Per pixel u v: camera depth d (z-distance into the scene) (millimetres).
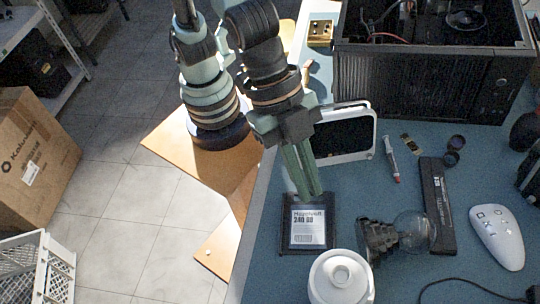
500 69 705
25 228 1826
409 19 869
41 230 1549
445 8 1033
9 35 1983
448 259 660
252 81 447
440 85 768
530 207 696
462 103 792
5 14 2073
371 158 795
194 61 789
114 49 2737
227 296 676
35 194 1794
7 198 1640
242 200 1239
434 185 731
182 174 1950
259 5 386
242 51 412
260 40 401
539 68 839
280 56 410
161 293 1580
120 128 2223
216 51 799
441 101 833
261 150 985
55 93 2296
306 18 1163
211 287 1567
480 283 628
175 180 1932
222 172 959
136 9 3045
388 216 725
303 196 509
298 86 429
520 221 683
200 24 747
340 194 769
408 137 827
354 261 612
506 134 801
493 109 783
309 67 1014
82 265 1710
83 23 2712
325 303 579
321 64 1020
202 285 1577
